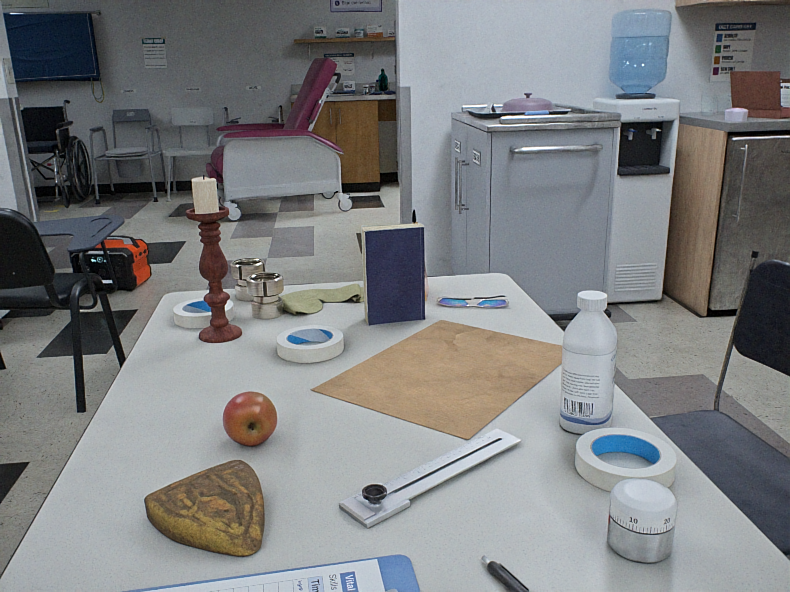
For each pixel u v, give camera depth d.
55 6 6.699
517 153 2.803
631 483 0.714
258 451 0.912
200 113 6.985
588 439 0.873
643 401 2.641
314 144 5.854
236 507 0.756
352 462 0.882
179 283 4.213
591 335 0.892
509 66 3.586
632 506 0.684
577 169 2.909
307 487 0.832
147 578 0.691
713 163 3.302
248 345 1.256
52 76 6.805
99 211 6.377
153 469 0.878
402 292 1.332
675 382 2.786
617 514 0.696
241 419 0.893
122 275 4.059
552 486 0.822
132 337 3.392
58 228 2.804
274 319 1.380
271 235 5.327
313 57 7.068
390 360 1.175
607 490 0.810
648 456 0.868
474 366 1.144
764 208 3.293
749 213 3.293
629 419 0.968
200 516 0.738
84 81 6.921
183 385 1.106
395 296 1.331
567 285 3.058
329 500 0.807
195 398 1.062
